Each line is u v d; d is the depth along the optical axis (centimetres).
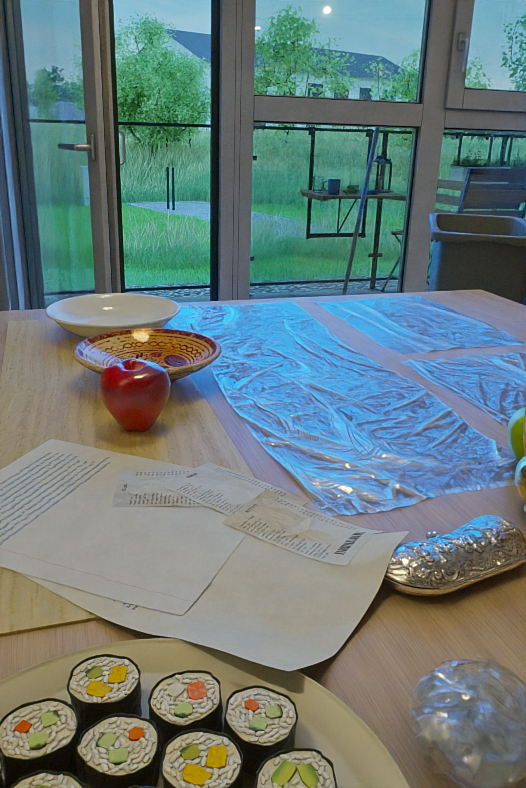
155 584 52.3
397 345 116.1
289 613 50.0
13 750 34.4
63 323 107.9
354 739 38.1
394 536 56.2
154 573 53.7
